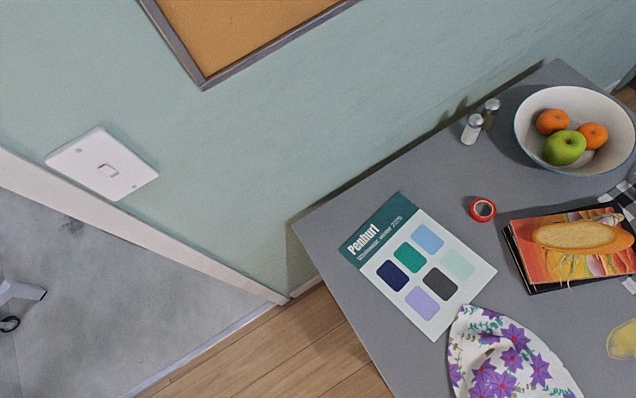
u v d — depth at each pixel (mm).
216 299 1533
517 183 770
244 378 1384
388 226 771
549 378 614
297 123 582
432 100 774
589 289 664
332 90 564
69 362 1523
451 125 854
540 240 646
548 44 870
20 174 380
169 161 495
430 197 788
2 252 1815
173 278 1605
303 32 423
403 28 539
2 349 1597
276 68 467
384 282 724
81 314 1605
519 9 674
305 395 1326
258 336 1441
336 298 732
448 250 729
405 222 768
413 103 739
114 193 474
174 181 532
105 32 324
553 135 735
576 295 664
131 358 1487
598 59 1179
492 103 760
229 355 1429
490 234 735
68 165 403
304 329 1424
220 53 392
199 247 731
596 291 661
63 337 1574
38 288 1653
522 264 687
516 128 764
